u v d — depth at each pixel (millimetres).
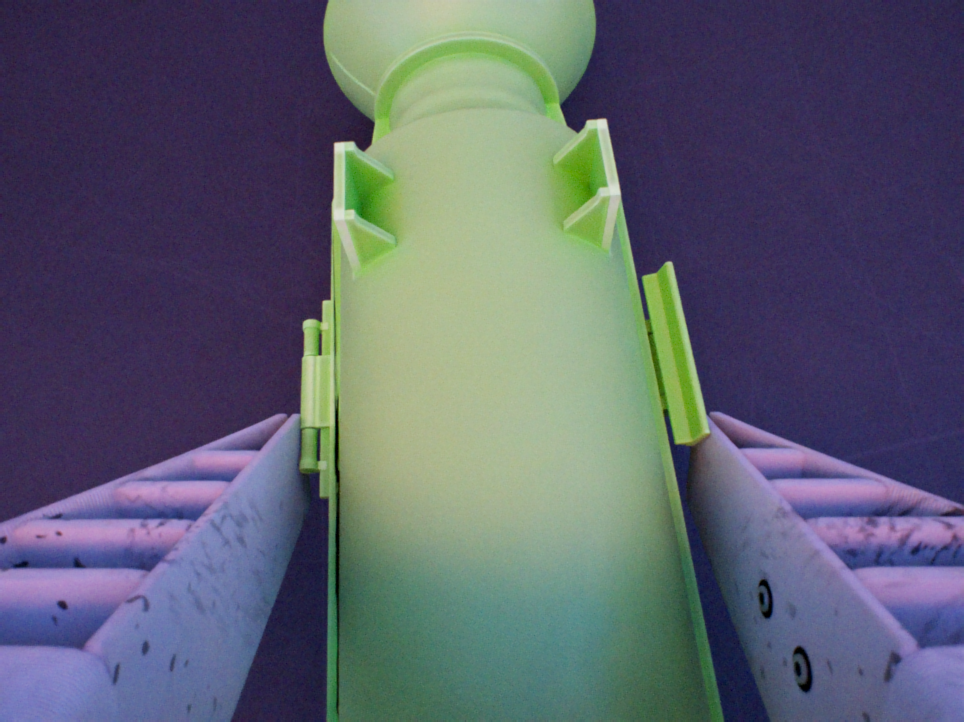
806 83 187
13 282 170
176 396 156
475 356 97
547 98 145
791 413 150
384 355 103
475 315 99
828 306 160
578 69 156
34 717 54
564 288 104
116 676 62
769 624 88
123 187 181
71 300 168
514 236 105
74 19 207
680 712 85
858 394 151
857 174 174
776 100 185
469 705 80
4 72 199
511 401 94
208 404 155
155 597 69
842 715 69
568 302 103
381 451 97
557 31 142
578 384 97
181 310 165
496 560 85
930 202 170
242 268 170
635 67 191
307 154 183
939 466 144
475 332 98
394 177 114
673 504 111
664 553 95
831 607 71
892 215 169
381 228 112
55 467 151
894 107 183
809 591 76
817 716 74
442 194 109
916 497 88
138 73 197
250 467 98
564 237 108
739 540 98
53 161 185
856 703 66
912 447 146
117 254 172
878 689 62
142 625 67
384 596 90
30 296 168
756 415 150
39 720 54
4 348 163
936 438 146
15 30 206
